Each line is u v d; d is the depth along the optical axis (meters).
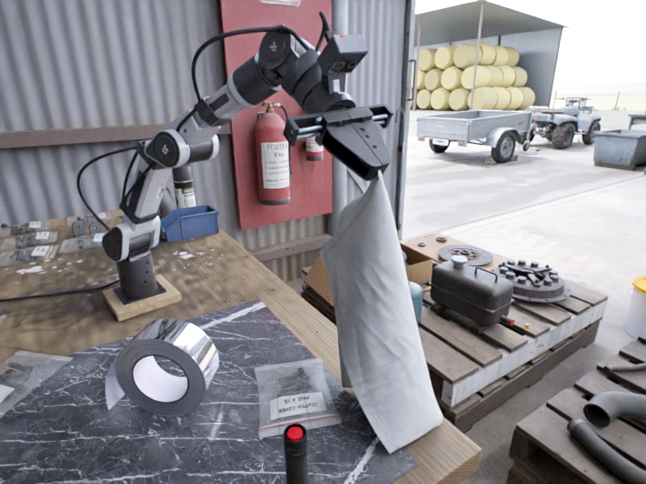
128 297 0.837
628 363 1.506
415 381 0.484
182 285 0.939
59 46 1.763
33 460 0.489
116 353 0.691
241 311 0.821
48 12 1.705
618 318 2.324
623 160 6.516
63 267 1.041
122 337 0.740
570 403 1.318
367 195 0.463
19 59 1.698
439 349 1.603
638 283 2.127
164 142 0.632
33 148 1.820
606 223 3.974
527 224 3.966
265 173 2.163
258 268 1.026
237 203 2.443
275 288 0.920
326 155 2.543
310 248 2.712
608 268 2.975
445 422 0.544
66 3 1.729
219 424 0.541
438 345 1.628
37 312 0.827
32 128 1.789
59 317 0.808
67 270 1.024
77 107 1.871
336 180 2.646
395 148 3.205
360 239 0.476
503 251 3.308
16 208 1.840
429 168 6.860
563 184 5.620
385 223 0.452
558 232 3.736
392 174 3.278
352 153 0.473
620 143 6.487
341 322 0.514
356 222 0.480
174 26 1.980
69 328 0.770
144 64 1.962
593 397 1.261
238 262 1.063
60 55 1.772
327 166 2.571
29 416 0.557
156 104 2.039
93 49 1.829
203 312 0.823
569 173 6.356
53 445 0.510
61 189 1.927
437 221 4.080
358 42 0.435
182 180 1.331
